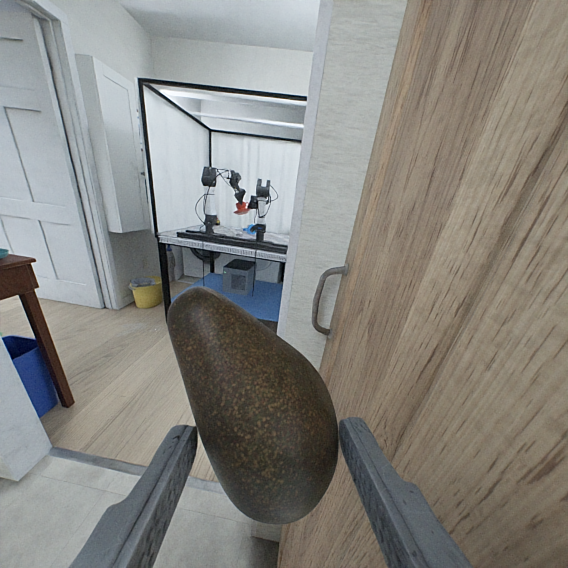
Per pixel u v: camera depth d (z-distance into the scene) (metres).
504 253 0.082
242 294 2.259
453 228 0.116
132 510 0.063
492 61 0.105
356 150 0.330
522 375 0.068
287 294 0.434
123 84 1.675
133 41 1.851
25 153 1.633
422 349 0.131
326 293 0.423
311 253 0.397
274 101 2.077
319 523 0.282
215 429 0.079
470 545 0.076
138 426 1.151
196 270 3.067
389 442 0.154
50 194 1.732
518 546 0.062
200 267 3.040
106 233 1.874
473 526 0.076
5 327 1.701
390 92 0.271
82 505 0.852
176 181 1.839
